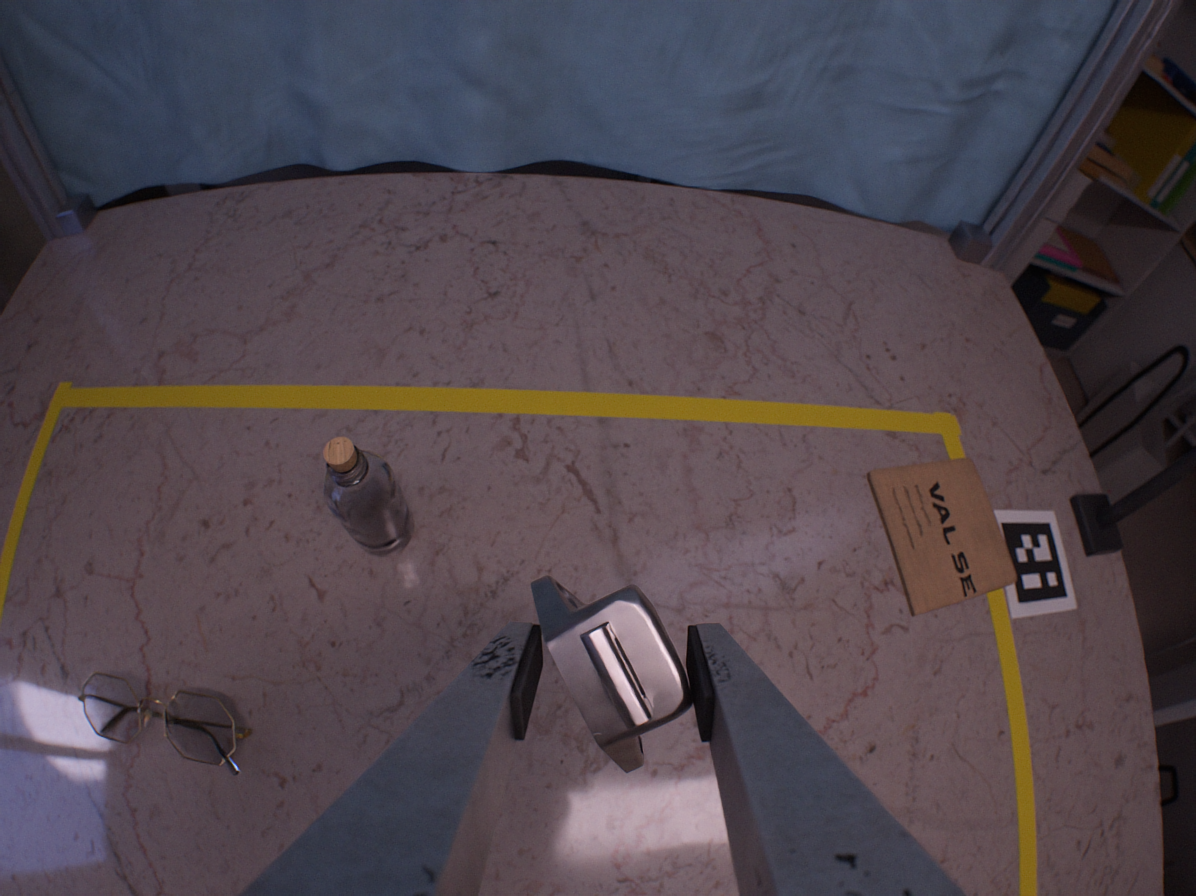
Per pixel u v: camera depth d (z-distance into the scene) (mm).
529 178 519
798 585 350
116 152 418
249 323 395
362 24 373
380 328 407
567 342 421
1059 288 1381
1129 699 325
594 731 112
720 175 534
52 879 166
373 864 53
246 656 280
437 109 461
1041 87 391
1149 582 1271
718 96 451
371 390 379
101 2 260
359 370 386
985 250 551
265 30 360
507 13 375
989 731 310
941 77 407
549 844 258
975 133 472
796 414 417
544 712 295
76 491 303
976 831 273
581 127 506
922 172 511
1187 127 741
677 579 343
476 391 390
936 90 421
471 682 104
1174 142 799
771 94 453
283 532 321
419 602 315
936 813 280
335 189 486
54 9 238
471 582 325
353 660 292
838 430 415
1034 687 328
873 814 62
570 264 463
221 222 451
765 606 341
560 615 121
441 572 326
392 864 54
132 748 233
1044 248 1206
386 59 413
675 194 534
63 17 251
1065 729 311
